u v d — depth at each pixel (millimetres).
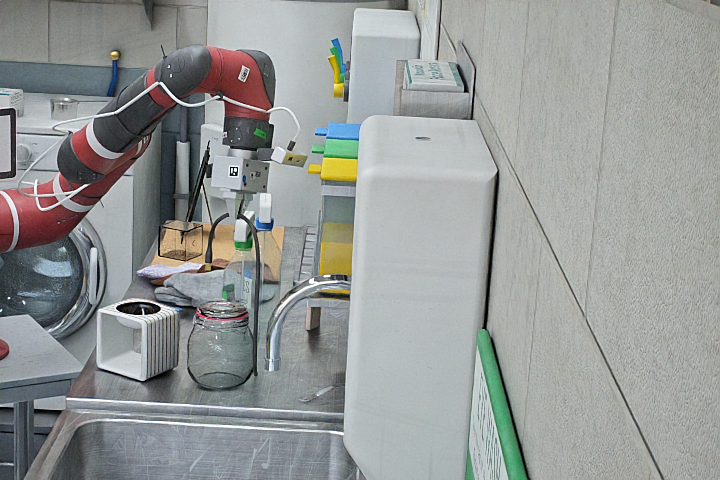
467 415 1363
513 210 1184
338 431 2428
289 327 2923
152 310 2640
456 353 1346
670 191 609
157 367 2590
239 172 2516
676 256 591
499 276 1263
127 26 4350
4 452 4011
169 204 4495
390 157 1341
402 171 1303
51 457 2257
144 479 2447
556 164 951
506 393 1161
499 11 1395
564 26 950
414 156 1352
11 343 3243
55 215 3069
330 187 2459
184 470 2443
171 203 4494
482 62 1552
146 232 4195
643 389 641
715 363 521
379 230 1315
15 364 3113
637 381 655
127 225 3913
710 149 545
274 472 2443
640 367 650
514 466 1001
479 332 1292
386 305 1334
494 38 1431
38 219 3056
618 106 740
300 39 3792
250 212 2782
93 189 2990
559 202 928
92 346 4005
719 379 514
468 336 1341
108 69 4385
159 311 2598
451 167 1311
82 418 2420
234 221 3971
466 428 1366
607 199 757
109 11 4338
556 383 898
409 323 1338
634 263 677
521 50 1190
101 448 2433
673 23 621
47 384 3067
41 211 3060
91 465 2431
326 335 2887
